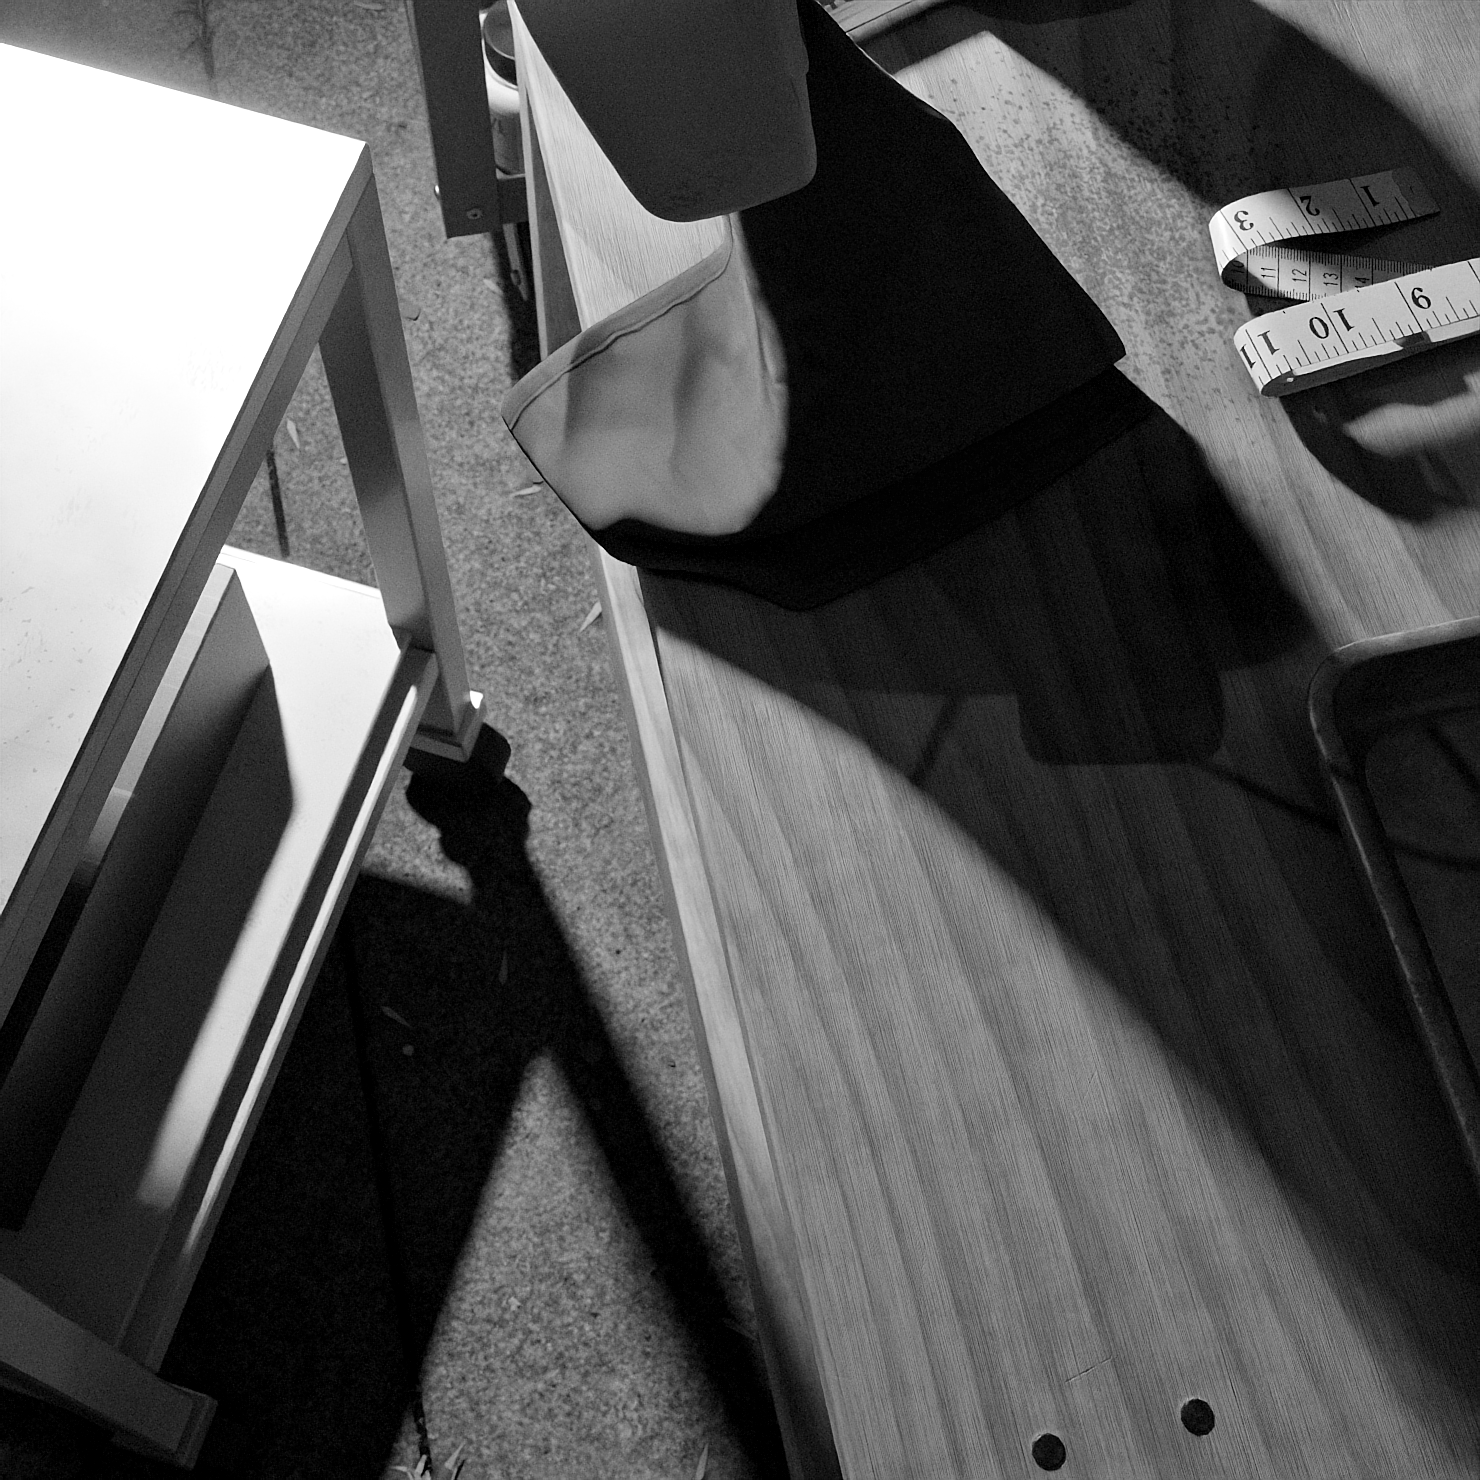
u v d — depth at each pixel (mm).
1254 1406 548
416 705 1144
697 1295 1220
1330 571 647
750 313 655
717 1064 1101
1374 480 661
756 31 417
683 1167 1249
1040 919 598
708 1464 1184
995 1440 542
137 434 759
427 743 1263
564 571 1404
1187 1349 553
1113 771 618
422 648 1154
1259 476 659
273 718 1114
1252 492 657
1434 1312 559
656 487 638
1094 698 627
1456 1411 549
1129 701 627
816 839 605
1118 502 654
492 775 1296
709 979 1119
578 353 666
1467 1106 546
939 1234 562
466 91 1227
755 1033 582
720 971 1121
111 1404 955
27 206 797
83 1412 958
